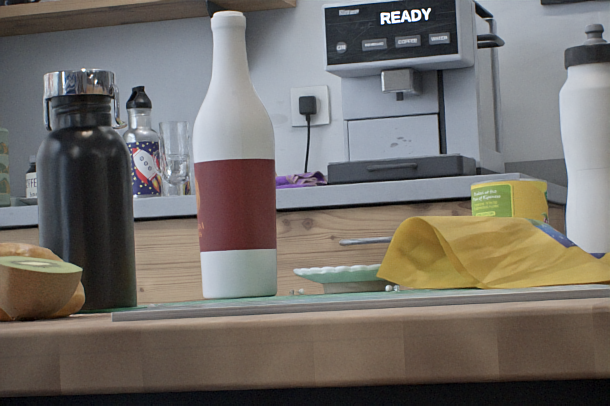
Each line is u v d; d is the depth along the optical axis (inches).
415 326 28.18
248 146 61.77
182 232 114.02
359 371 28.44
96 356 29.89
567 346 27.41
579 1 129.88
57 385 30.09
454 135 117.66
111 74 49.29
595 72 59.23
